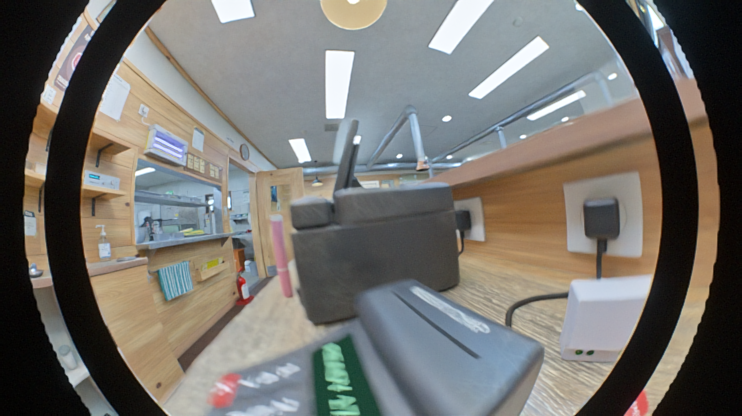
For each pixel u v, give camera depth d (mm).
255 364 61
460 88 1817
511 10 643
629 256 56
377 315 65
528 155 134
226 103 1447
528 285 134
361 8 520
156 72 526
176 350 574
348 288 142
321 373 51
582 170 105
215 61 887
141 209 2434
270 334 120
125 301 261
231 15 571
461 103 2168
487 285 163
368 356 56
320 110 2102
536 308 97
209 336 909
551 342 60
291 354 66
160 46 439
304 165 4310
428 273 163
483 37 998
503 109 2242
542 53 965
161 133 698
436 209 171
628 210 58
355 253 146
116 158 378
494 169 181
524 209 185
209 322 1042
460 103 2170
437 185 175
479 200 259
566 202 123
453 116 2569
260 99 1589
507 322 91
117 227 395
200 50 713
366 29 1000
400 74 1587
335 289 139
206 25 549
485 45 1086
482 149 4426
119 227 410
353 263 145
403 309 66
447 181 277
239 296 1600
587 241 100
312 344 72
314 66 1328
